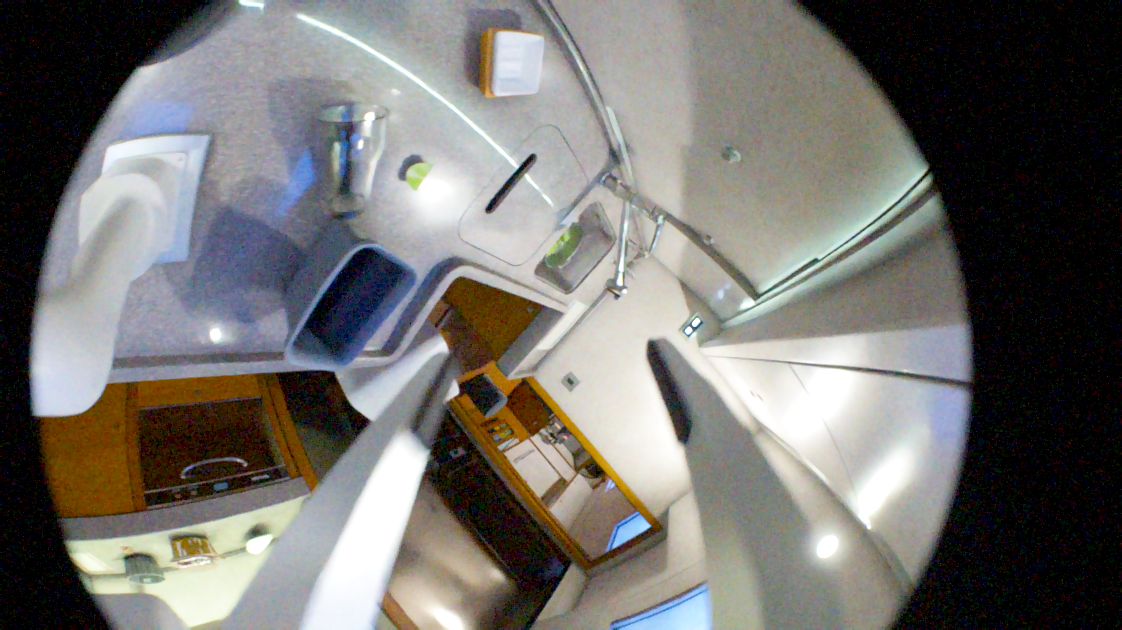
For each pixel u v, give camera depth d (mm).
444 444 1800
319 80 180
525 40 241
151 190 83
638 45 200
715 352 931
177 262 205
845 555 194
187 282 237
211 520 579
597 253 1169
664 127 373
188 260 219
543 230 752
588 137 538
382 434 57
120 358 165
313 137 244
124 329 160
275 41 90
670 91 262
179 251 190
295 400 1267
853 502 235
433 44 216
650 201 644
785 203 263
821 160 126
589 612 935
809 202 206
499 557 1377
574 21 212
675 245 955
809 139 119
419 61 233
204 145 129
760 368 518
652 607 694
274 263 345
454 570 1165
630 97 353
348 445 1324
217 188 193
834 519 310
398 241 492
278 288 381
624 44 215
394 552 1060
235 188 215
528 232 720
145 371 212
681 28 118
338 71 185
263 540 968
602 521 2523
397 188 401
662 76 239
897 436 77
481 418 4204
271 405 1138
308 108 205
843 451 243
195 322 285
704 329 1266
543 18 223
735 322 952
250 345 407
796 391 366
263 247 312
